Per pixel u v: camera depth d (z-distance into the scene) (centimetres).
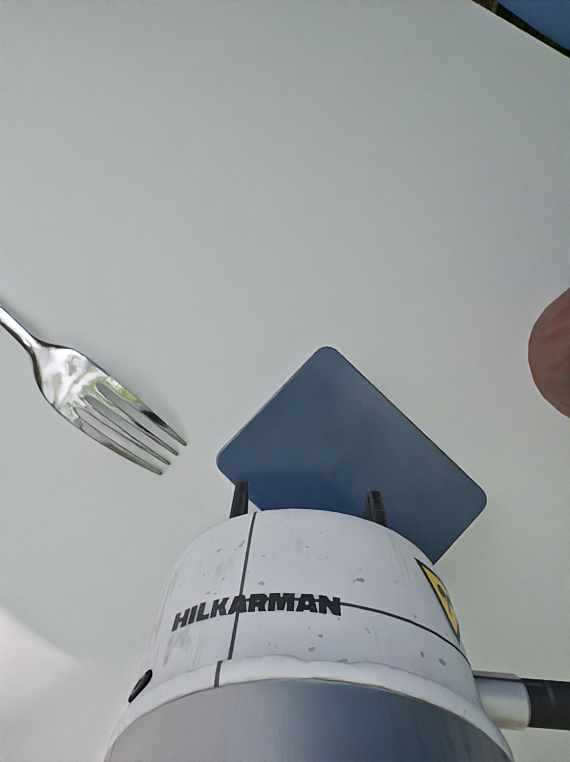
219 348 21.8
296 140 22.7
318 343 21.9
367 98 23.0
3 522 20.9
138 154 22.4
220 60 22.9
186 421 21.5
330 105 22.9
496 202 22.7
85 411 19.3
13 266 21.8
